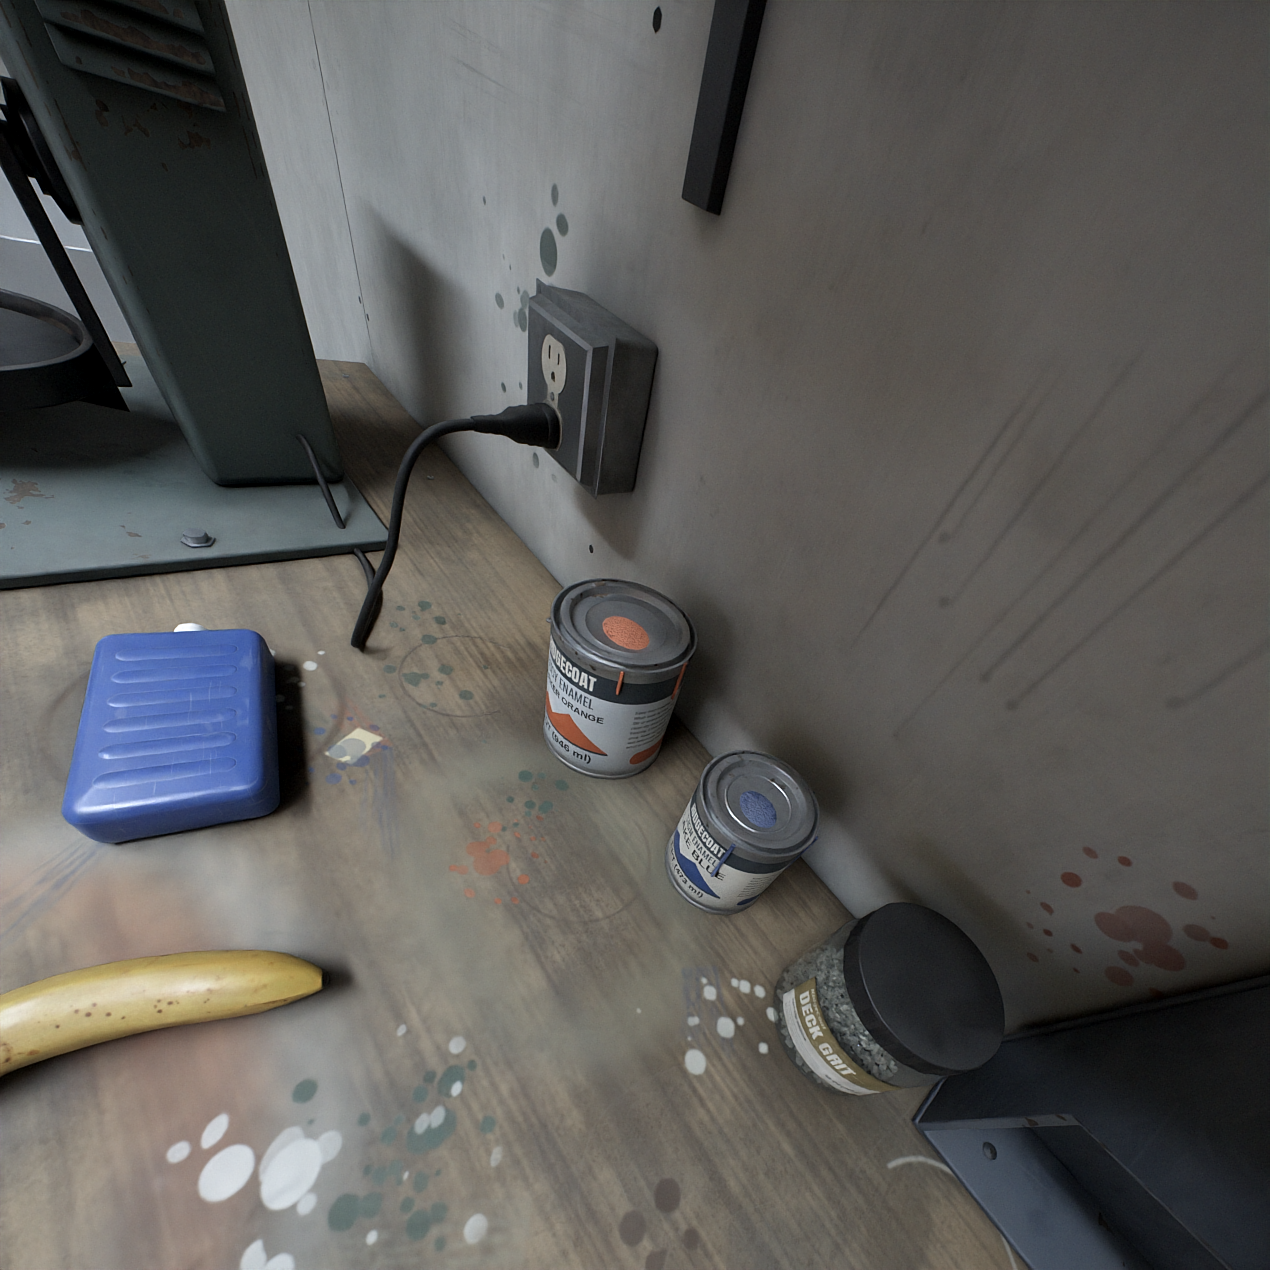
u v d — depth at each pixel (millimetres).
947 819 315
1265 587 182
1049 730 252
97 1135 225
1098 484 205
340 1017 274
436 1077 270
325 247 723
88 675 351
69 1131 223
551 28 315
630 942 344
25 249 790
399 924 310
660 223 309
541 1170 259
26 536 392
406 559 519
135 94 320
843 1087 297
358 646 422
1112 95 167
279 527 477
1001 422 221
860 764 350
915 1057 239
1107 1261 301
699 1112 294
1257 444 171
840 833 389
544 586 556
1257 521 178
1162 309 176
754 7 226
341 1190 235
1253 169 153
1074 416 203
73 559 391
